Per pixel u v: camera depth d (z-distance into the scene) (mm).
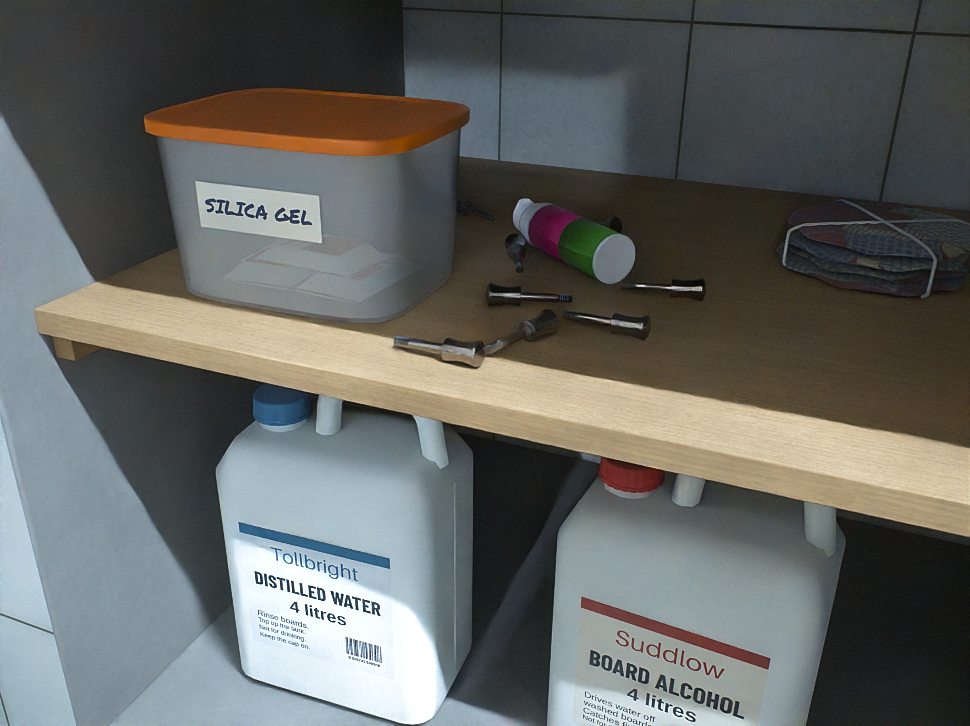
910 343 576
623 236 654
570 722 694
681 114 931
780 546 594
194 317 601
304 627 738
